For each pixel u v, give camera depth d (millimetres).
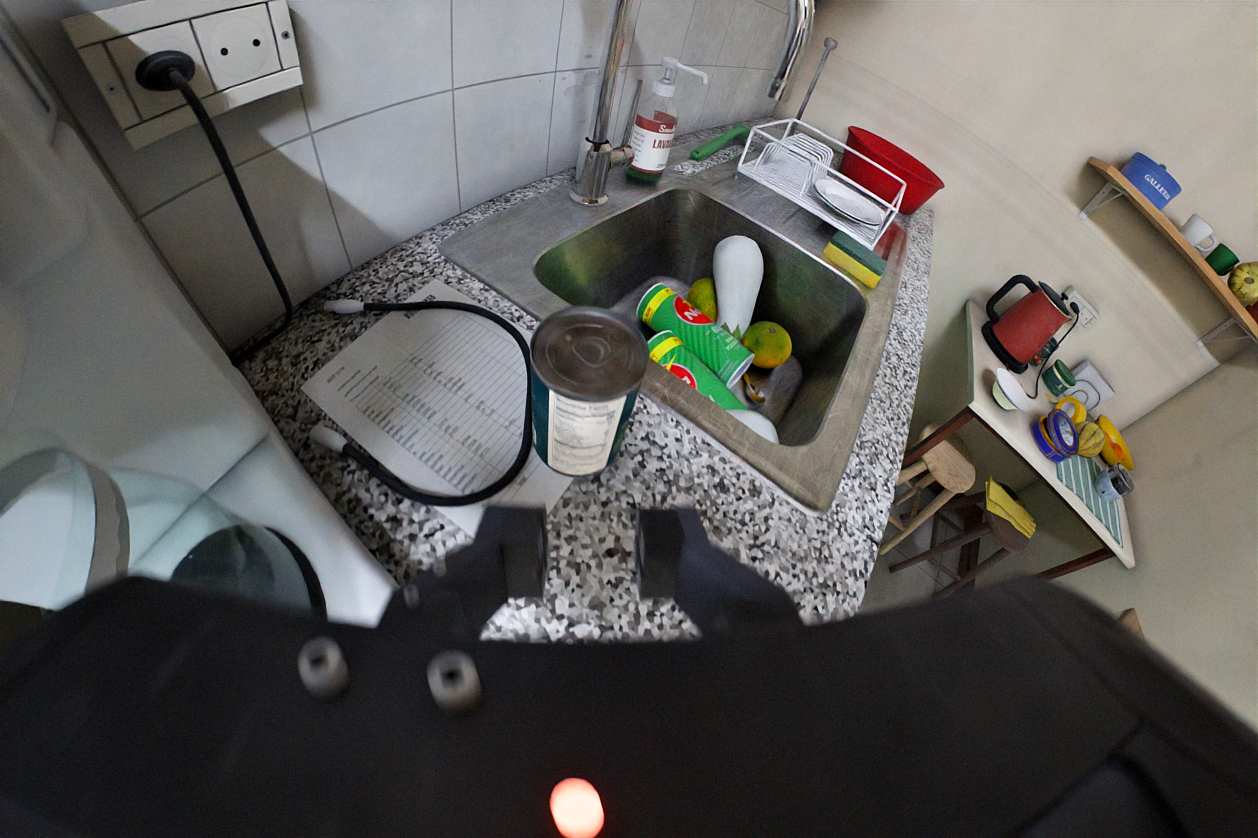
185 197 170
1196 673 349
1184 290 541
